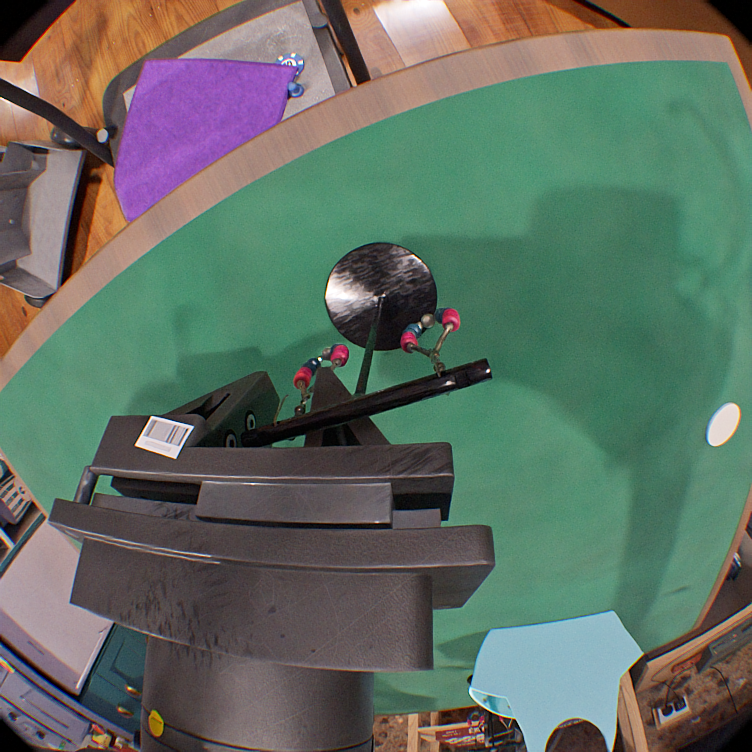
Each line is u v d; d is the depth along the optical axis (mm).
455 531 62
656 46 116
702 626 1097
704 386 208
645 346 200
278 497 72
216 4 589
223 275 199
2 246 675
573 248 181
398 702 477
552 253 183
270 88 368
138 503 79
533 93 146
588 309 194
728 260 168
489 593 311
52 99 667
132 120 379
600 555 286
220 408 102
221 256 195
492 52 139
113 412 248
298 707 53
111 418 86
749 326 184
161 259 196
